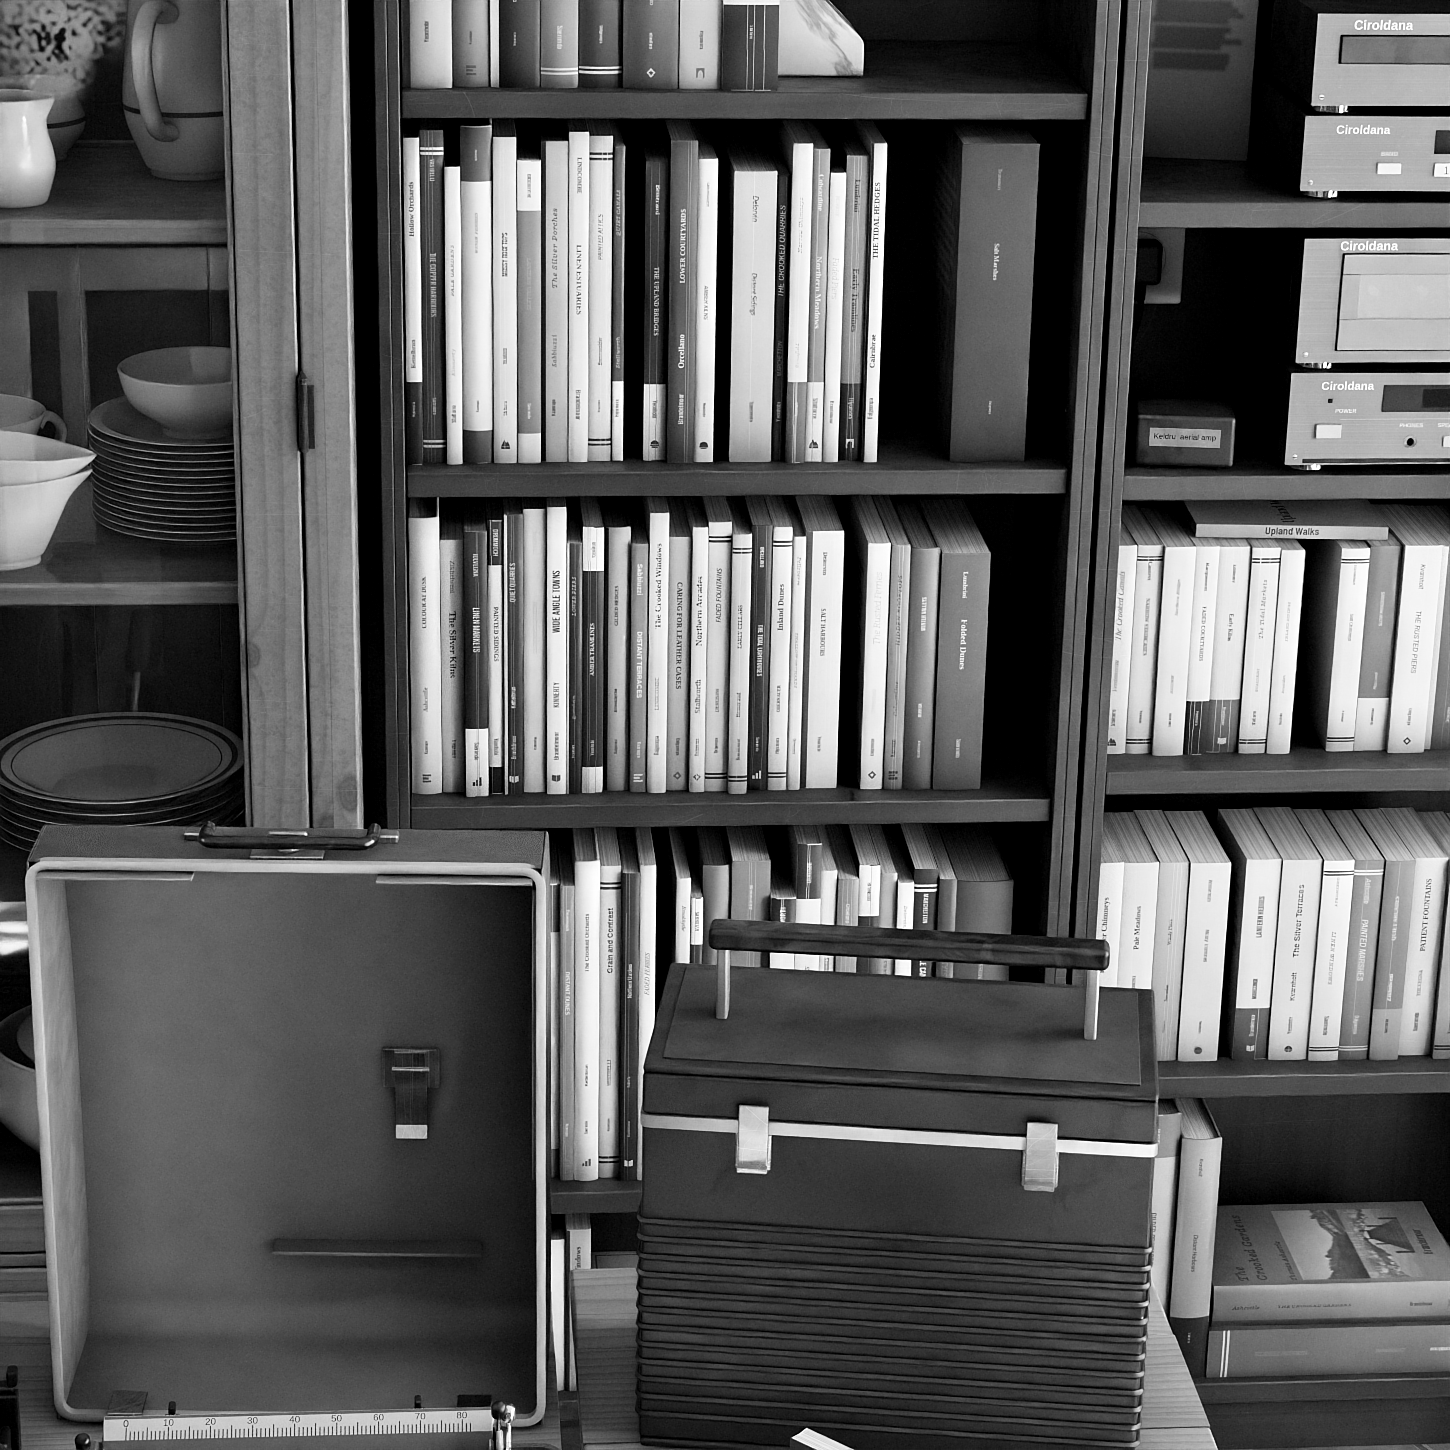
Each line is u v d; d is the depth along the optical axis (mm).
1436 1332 3307
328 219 2741
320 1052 2485
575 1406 3250
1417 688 3108
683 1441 2421
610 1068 3163
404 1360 2513
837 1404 2398
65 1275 2443
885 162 2894
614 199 2894
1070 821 3076
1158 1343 2569
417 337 2913
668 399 2950
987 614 3039
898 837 3216
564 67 2838
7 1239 3026
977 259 2928
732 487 2955
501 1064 2489
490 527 2980
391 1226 2537
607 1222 3483
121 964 2455
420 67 2824
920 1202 2339
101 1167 2517
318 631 2857
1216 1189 3238
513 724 3040
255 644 2857
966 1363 2375
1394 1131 3516
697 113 2843
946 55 3025
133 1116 2502
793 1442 2221
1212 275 3195
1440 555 3067
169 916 2435
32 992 2324
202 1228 2536
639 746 3059
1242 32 3032
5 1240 3027
